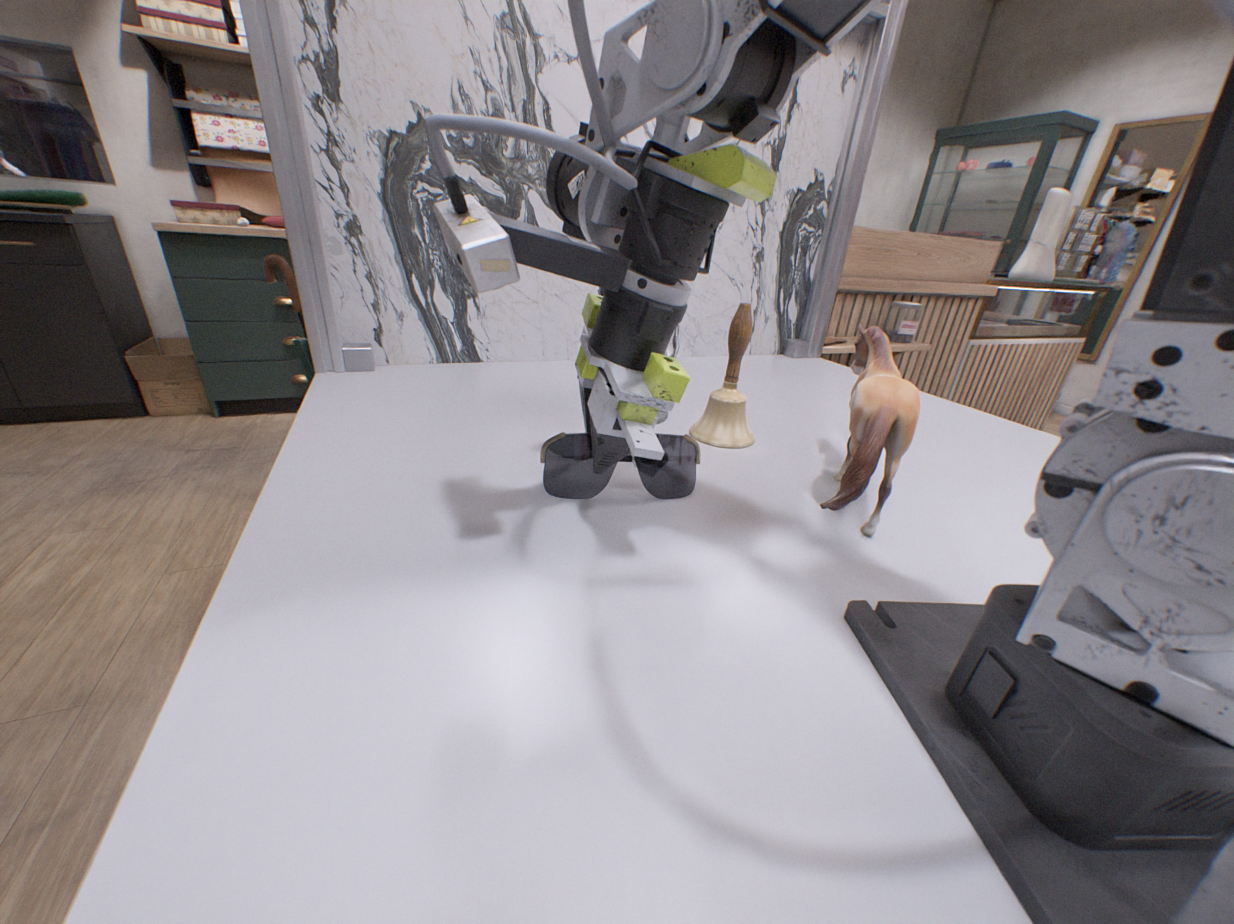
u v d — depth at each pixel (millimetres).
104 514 1661
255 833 187
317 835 188
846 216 979
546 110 726
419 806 200
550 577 338
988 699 228
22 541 1502
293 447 491
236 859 179
